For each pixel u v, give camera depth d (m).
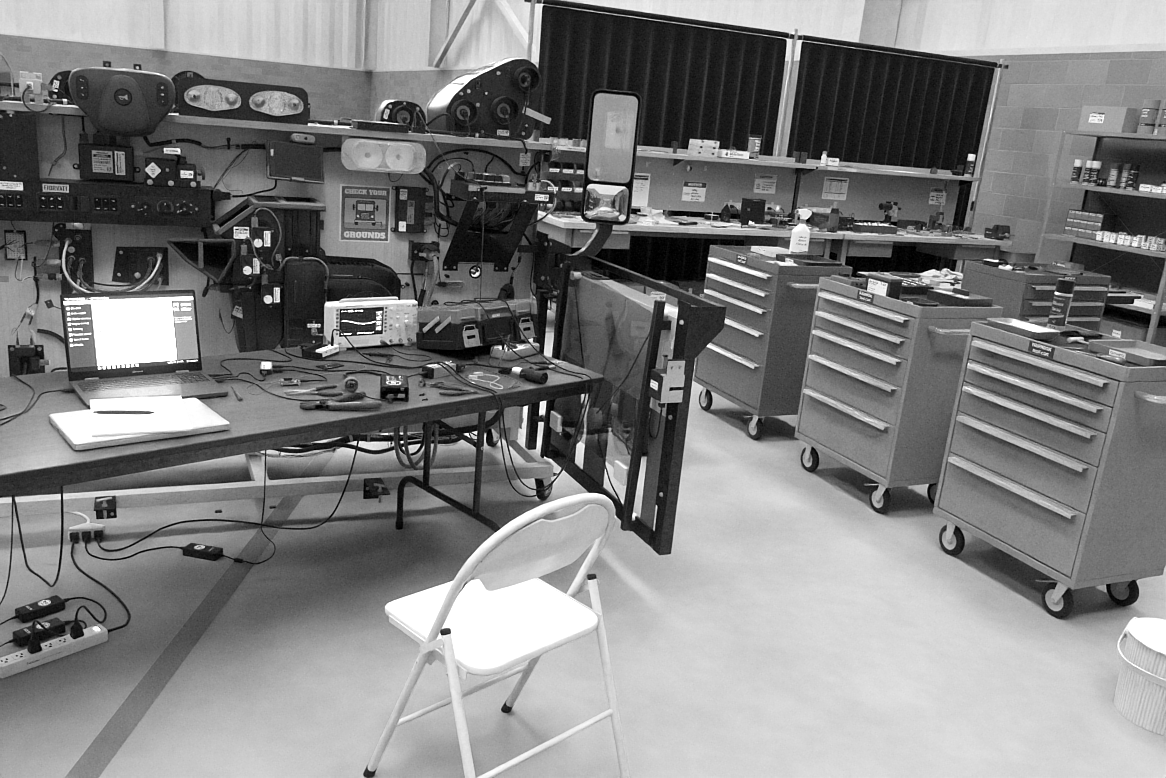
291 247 3.479
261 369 2.932
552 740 2.192
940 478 3.886
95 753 2.332
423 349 3.411
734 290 5.210
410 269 3.844
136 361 2.766
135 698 2.552
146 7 31.424
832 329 4.474
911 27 10.579
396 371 3.102
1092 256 8.476
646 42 7.586
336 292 3.569
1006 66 9.053
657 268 8.210
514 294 4.020
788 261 5.060
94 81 3.104
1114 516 3.313
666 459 3.179
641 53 7.604
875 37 10.849
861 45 8.368
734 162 7.744
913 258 9.319
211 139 3.453
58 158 3.283
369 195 3.727
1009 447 3.571
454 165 3.826
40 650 2.660
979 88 9.015
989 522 3.667
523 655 2.094
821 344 4.550
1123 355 3.319
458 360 3.305
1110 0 8.390
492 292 4.041
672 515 3.228
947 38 10.083
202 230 3.515
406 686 2.149
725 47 7.877
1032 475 3.481
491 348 3.377
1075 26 8.677
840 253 7.922
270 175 3.400
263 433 2.443
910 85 8.687
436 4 26.218
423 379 2.965
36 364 3.382
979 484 3.706
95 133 3.282
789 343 4.989
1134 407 3.191
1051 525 3.414
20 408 2.457
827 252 7.852
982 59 9.514
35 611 2.872
